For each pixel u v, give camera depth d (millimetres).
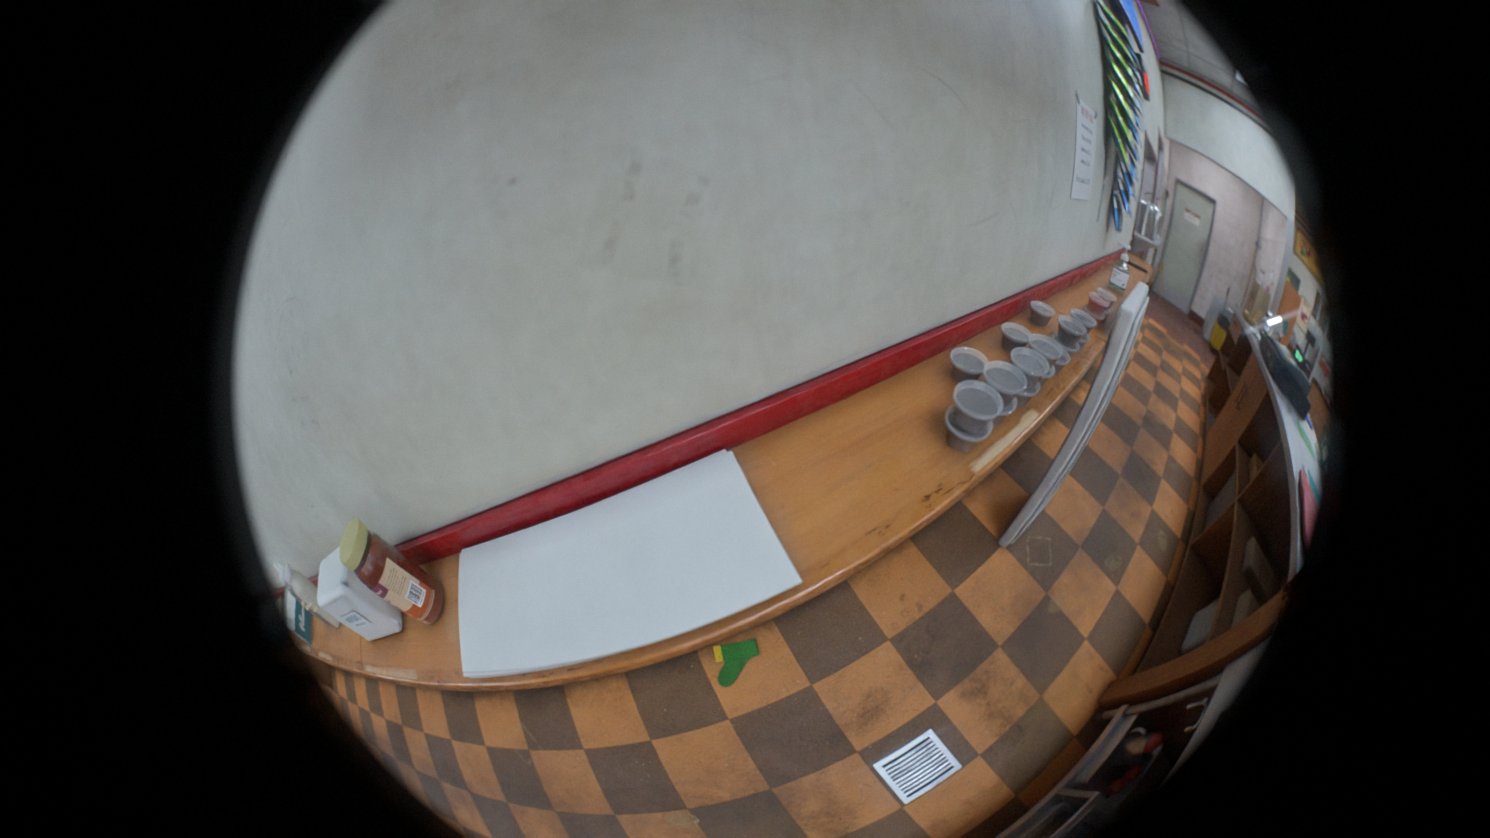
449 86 83
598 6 108
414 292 156
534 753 428
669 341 316
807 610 1014
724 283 310
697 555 298
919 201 356
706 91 198
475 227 168
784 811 411
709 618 248
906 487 349
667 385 342
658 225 250
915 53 231
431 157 110
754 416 403
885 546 301
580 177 196
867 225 345
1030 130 361
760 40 183
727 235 284
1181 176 1528
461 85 90
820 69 218
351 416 139
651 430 363
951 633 857
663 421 365
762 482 375
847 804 416
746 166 254
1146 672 285
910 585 1033
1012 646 747
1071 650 634
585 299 253
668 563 291
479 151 136
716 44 173
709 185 250
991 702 608
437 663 143
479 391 235
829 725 674
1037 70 285
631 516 334
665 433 375
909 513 324
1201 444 1007
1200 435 1059
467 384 224
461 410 231
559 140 169
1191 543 572
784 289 345
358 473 158
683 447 377
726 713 724
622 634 230
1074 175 490
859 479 365
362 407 148
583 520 329
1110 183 633
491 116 125
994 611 875
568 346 266
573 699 686
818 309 381
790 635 946
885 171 313
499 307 213
